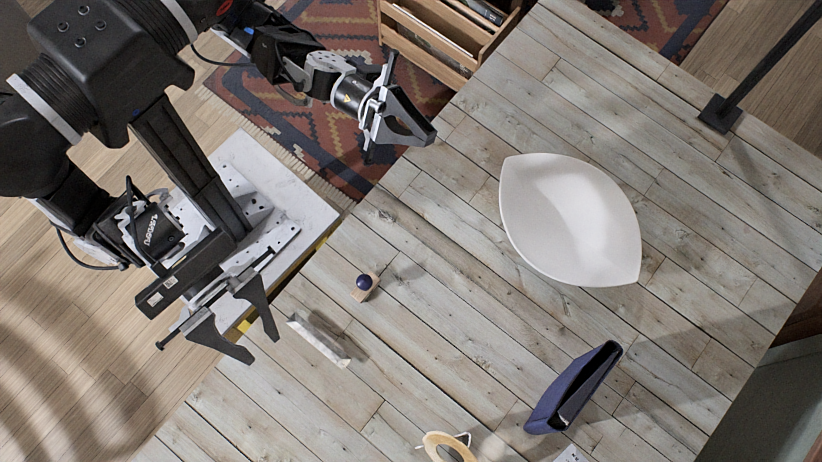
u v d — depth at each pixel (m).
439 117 1.313
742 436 1.469
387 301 1.208
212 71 2.184
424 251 1.235
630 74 1.340
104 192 0.968
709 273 1.222
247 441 1.139
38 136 0.804
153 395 1.888
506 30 1.911
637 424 1.146
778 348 1.611
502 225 1.249
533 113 1.315
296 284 1.217
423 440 1.096
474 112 1.316
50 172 0.842
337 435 1.142
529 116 1.313
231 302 1.482
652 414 1.151
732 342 1.186
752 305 1.205
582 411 1.152
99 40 0.793
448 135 1.302
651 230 1.246
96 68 0.784
